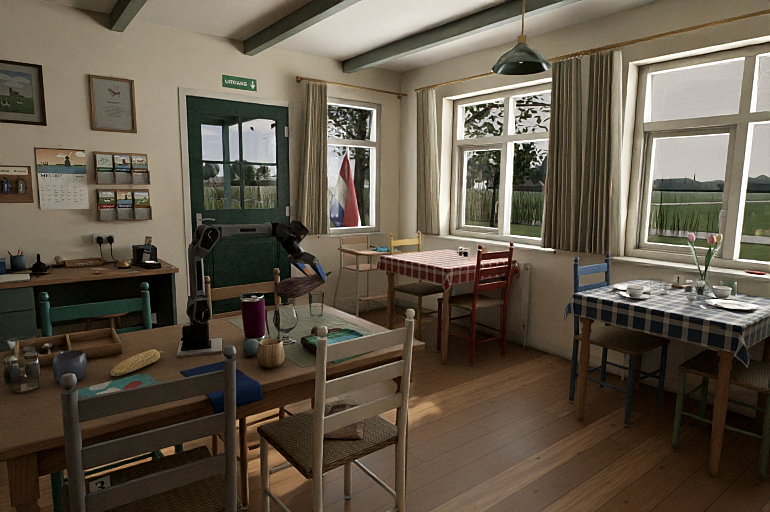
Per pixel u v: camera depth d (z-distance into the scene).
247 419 2.789
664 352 2.915
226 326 2.031
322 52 4.423
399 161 5.292
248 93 4.185
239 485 2.176
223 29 3.803
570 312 2.711
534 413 2.908
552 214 3.735
